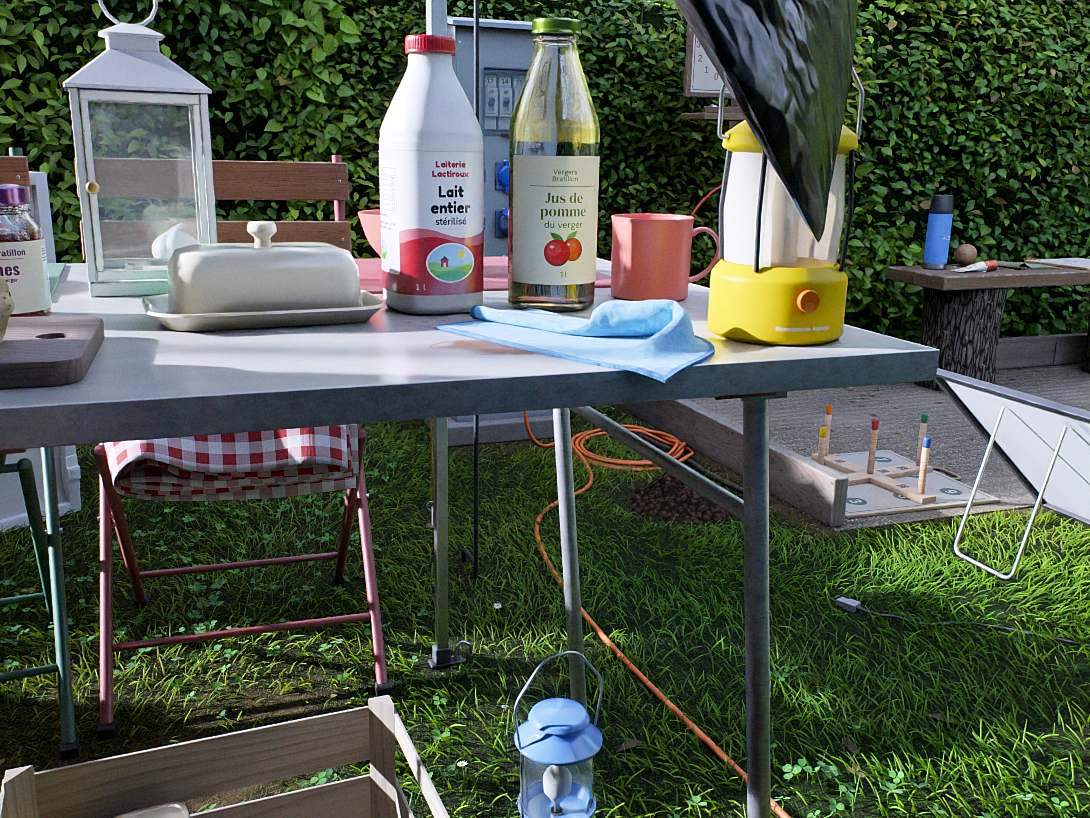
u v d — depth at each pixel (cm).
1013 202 440.7
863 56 393.9
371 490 248.4
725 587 203.3
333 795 126.1
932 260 368.5
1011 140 415.3
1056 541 231.5
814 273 78.0
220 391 61.4
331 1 320.8
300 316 81.9
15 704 158.1
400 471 270.5
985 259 431.2
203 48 316.2
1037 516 243.2
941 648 181.1
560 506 137.2
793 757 147.7
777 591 200.8
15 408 56.8
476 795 137.6
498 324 84.5
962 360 366.5
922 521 242.7
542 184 89.4
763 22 39.6
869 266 414.3
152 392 60.8
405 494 249.8
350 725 124.7
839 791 140.3
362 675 167.6
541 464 275.9
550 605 192.3
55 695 160.6
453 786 139.4
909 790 141.0
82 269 114.9
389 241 89.7
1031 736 154.9
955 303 363.3
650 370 69.1
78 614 187.5
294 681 165.5
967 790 141.5
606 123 366.5
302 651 175.1
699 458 287.9
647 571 210.6
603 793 138.6
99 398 59.2
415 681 166.0
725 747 149.7
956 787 141.6
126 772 115.3
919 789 141.3
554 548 215.7
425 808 134.8
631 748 148.9
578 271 92.0
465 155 87.4
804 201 44.0
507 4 359.6
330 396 62.8
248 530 227.2
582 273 92.4
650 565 212.9
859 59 390.6
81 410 58.0
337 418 63.3
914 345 80.4
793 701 160.2
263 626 161.4
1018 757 146.9
